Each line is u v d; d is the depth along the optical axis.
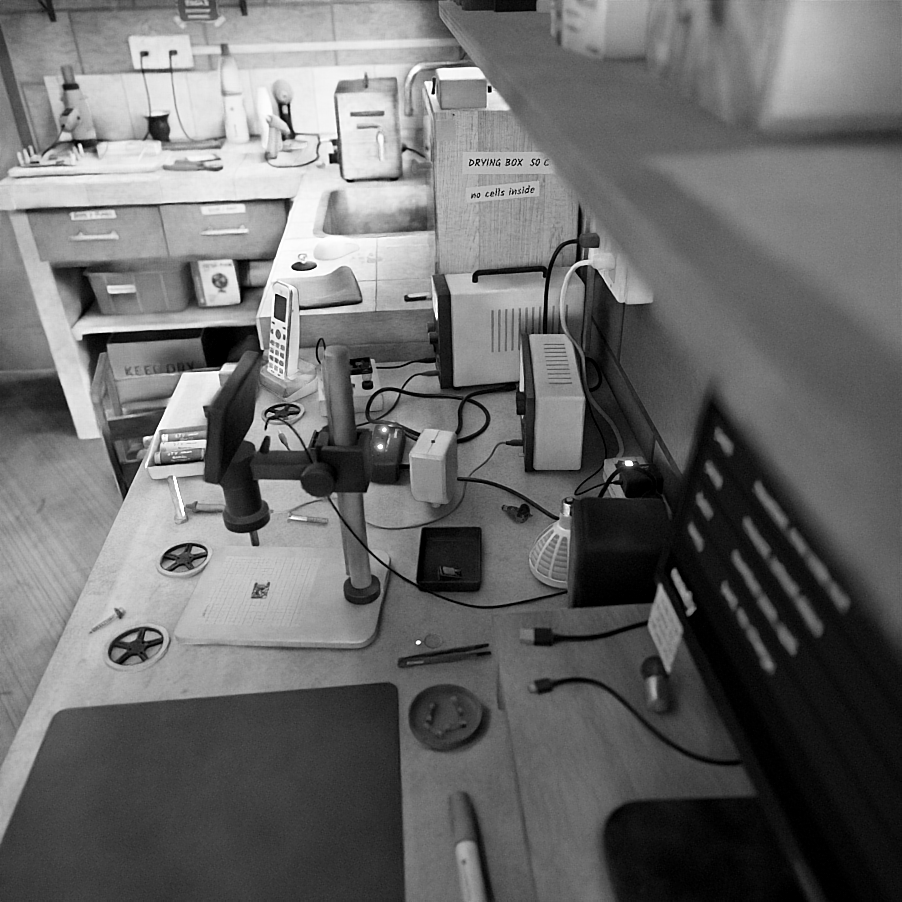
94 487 2.438
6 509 2.352
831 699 0.404
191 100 2.642
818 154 0.303
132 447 2.450
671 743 0.600
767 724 0.464
